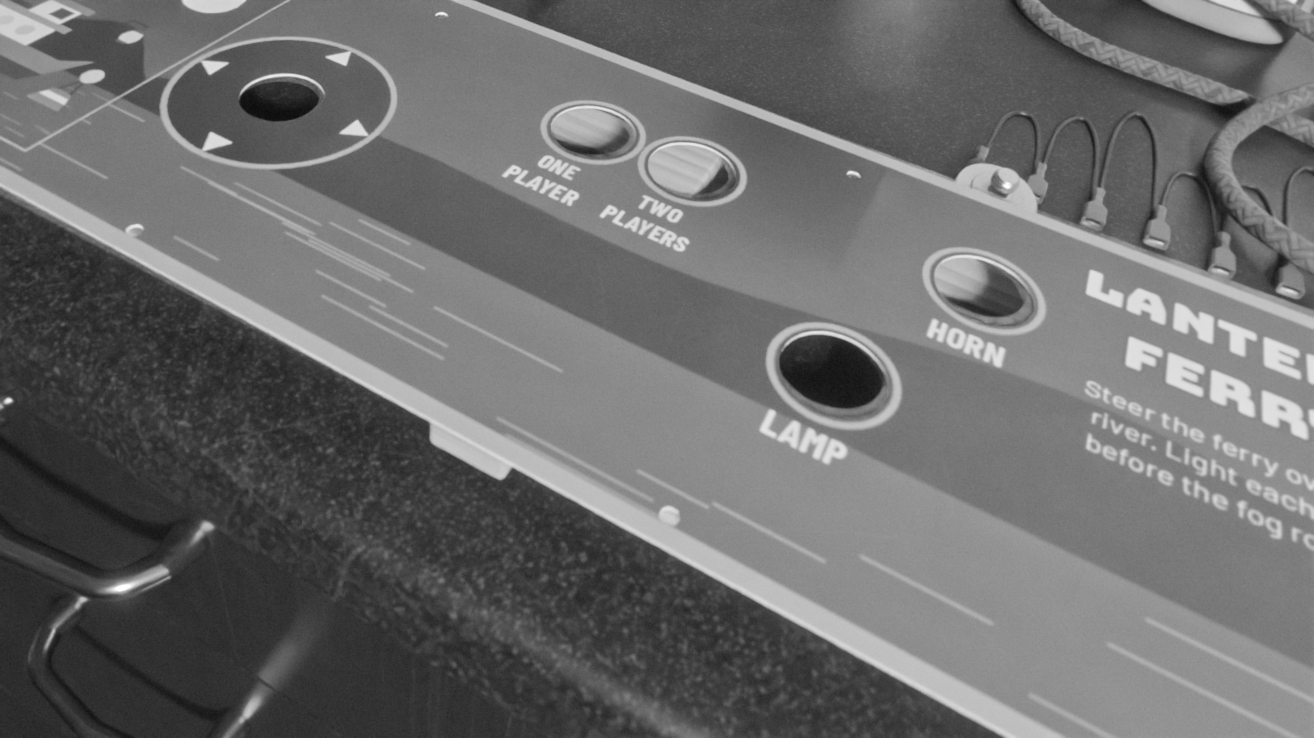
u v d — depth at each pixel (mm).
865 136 392
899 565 224
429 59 364
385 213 298
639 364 262
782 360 297
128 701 502
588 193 314
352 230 291
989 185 361
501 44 377
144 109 325
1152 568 230
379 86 348
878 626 212
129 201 291
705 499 232
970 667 207
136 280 296
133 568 322
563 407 249
